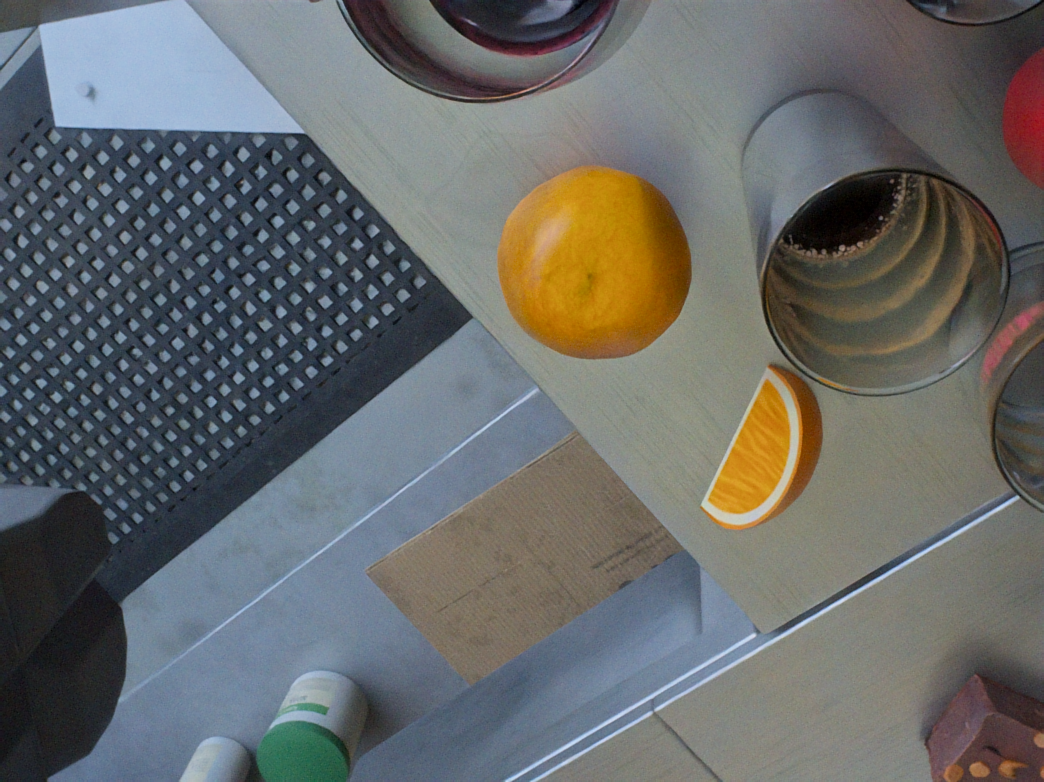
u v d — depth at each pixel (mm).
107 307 1493
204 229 1433
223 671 1485
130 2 1007
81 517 66
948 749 501
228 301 1465
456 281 457
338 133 437
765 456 455
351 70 426
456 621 1384
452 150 434
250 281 1455
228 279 1452
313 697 1408
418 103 428
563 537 1315
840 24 398
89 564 67
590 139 426
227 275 1450
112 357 1521
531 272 368
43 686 64
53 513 63
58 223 1449
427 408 1500
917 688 511
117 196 1423
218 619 1693
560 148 429
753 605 503
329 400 1507
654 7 404
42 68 1367
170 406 1548
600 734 552
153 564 1662
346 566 1390
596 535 1308
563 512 1301
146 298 1478
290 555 1628
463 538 1333
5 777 59
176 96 1348
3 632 58
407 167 439
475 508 1313
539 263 365
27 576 61
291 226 1411
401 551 1351
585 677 738
